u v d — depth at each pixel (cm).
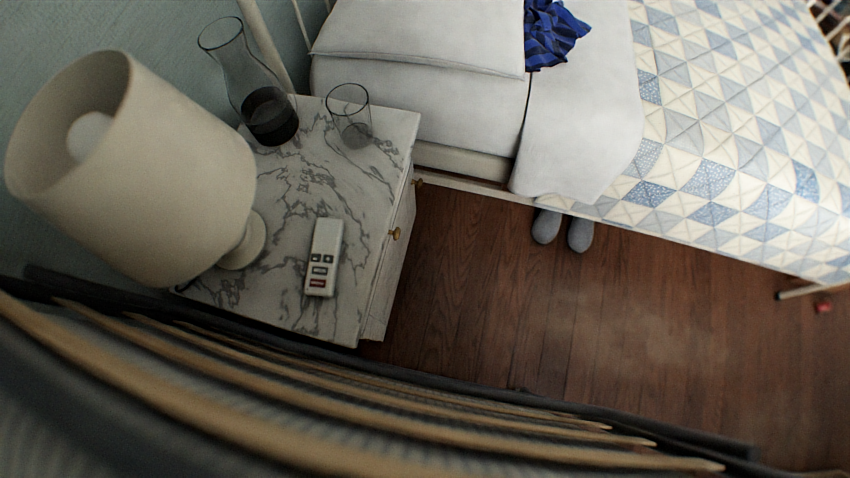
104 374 15.8
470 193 134.5
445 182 102.4
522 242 129.0
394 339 117.1
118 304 39.4
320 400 29.3
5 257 27.0
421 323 119.0
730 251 95.6
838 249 75.4
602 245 129.5
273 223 59.0
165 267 33.2
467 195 134.2
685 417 109.5
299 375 39.3
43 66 26.6
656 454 105.5
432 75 72.6
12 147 21.5
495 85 72.1
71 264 37.3
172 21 44.2
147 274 33.1
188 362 27.3
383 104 77.7
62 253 35.6
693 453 30.3
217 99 62.0
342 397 40.0
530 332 118.9
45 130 25.7
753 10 92.1
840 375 112.6
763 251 90.3
